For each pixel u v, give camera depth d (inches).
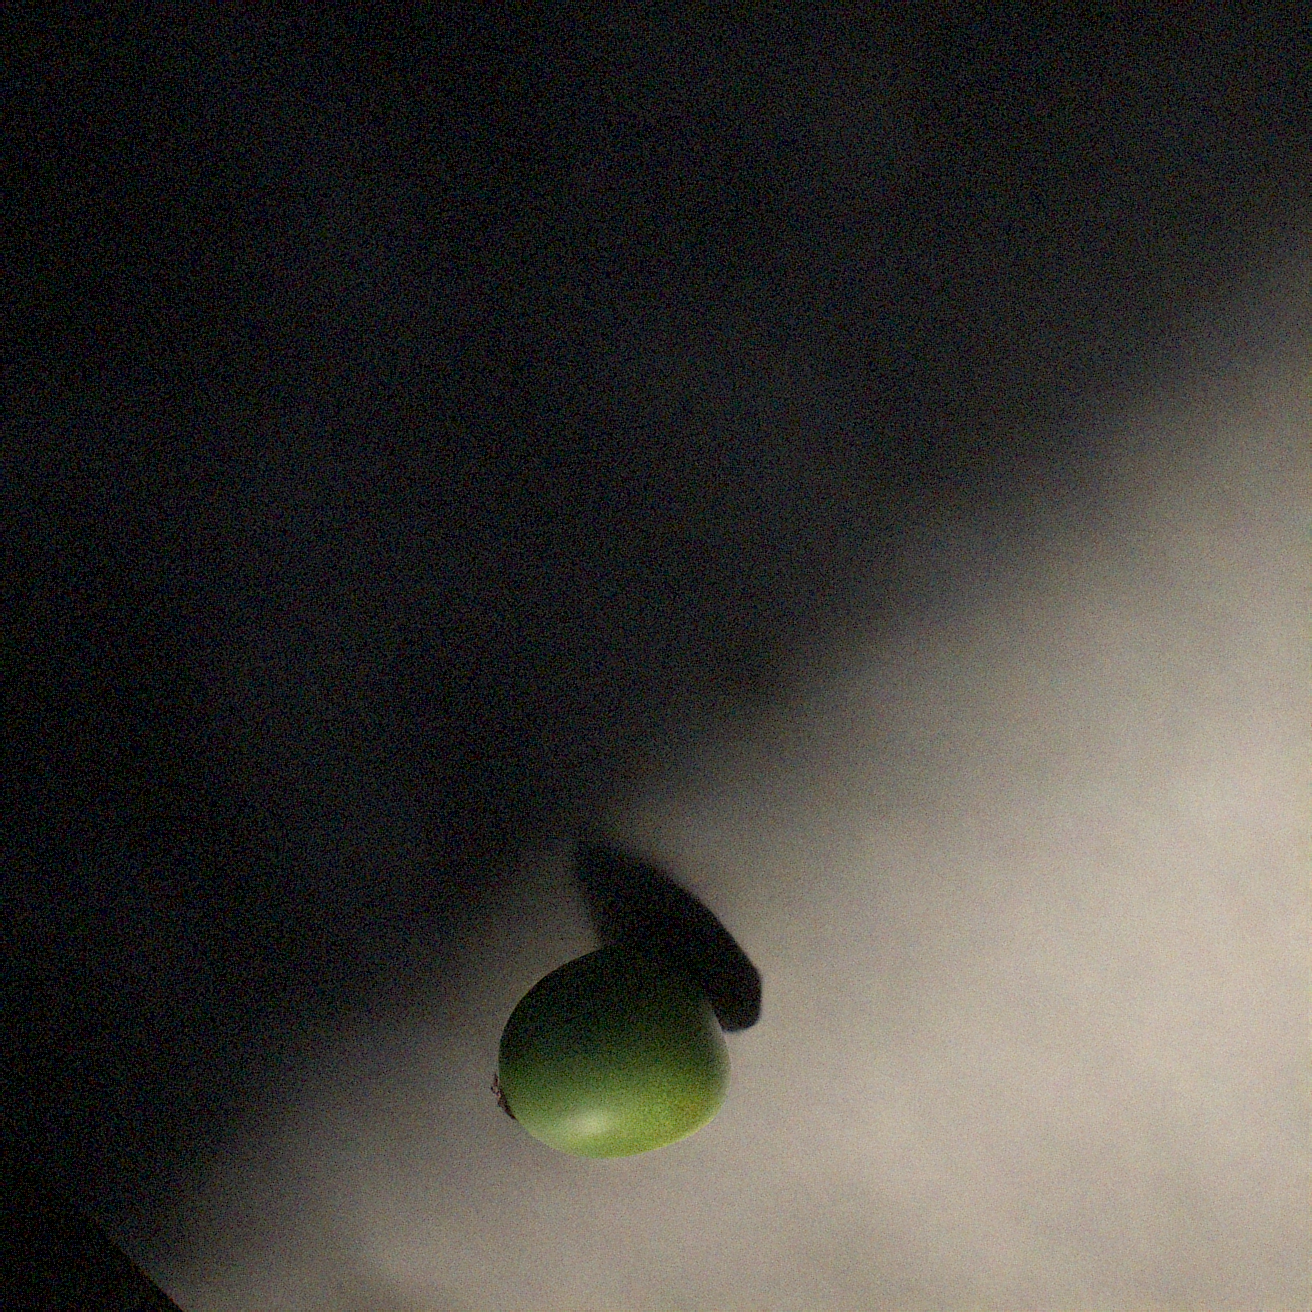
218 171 13.99
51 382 16.31
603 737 15.13
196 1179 23.07
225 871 19.07
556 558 14.33
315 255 13.94
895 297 11.64
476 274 13.25
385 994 18.77
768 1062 16.25
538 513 14.17
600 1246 19.19
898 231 11.39
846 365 12.08
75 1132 24.11
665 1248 18.60
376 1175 20.77
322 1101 20.52
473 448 14.16
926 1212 16.23
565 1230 19.38
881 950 14.79
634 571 13.98
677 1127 15.57
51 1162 24.97
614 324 12.86
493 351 13.54
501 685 15.42
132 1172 23.88
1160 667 12.08
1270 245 10.30
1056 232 10.88
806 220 11.67
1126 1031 13.92
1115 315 10.96
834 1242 17.13
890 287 11.62
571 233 12.64
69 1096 23.65
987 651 12.72
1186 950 13.22
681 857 15.42
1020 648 12.56
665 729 14.71
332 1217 21.81
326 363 14.48
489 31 12.13
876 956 14.86
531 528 14.29
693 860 15.36
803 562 13.12
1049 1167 15.13
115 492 16.68
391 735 16.52
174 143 14.06
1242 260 10.42
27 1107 24.44
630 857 15.74
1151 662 12.10
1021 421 11.65
